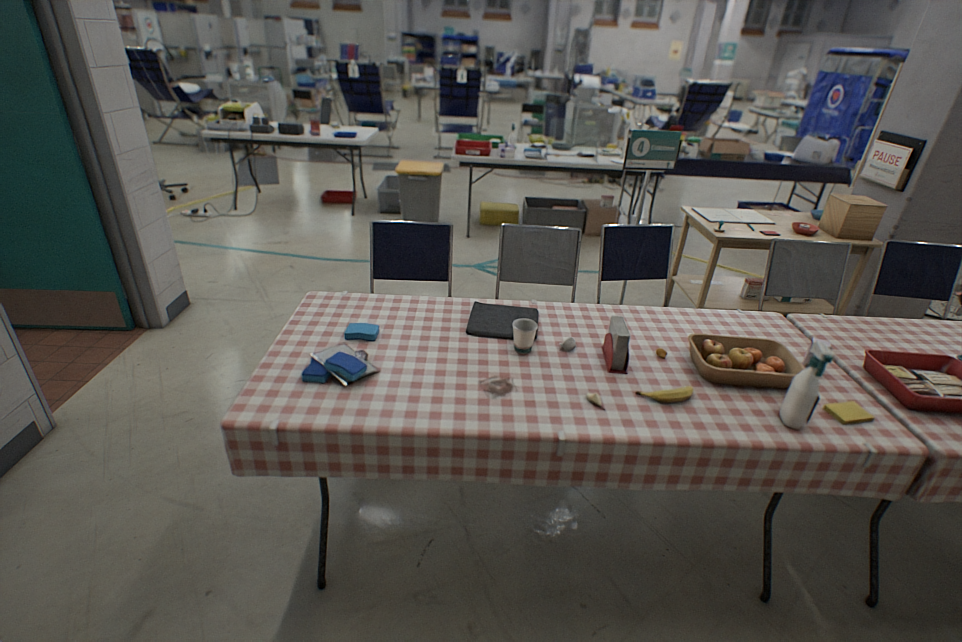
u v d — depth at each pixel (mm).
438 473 1324
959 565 1859
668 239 2504
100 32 2405
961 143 2660
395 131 9447
